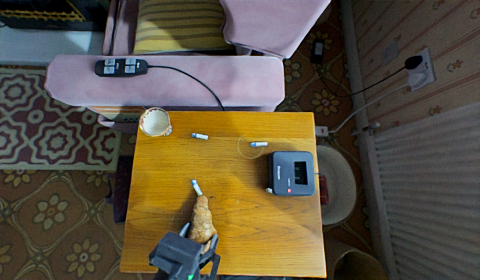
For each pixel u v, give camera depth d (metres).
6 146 1.156
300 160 0.463
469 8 0.642
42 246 1.038
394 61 0.910
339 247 0.849
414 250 0.742
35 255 1.030
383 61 0.964
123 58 0.546
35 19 1.199
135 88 0.550
